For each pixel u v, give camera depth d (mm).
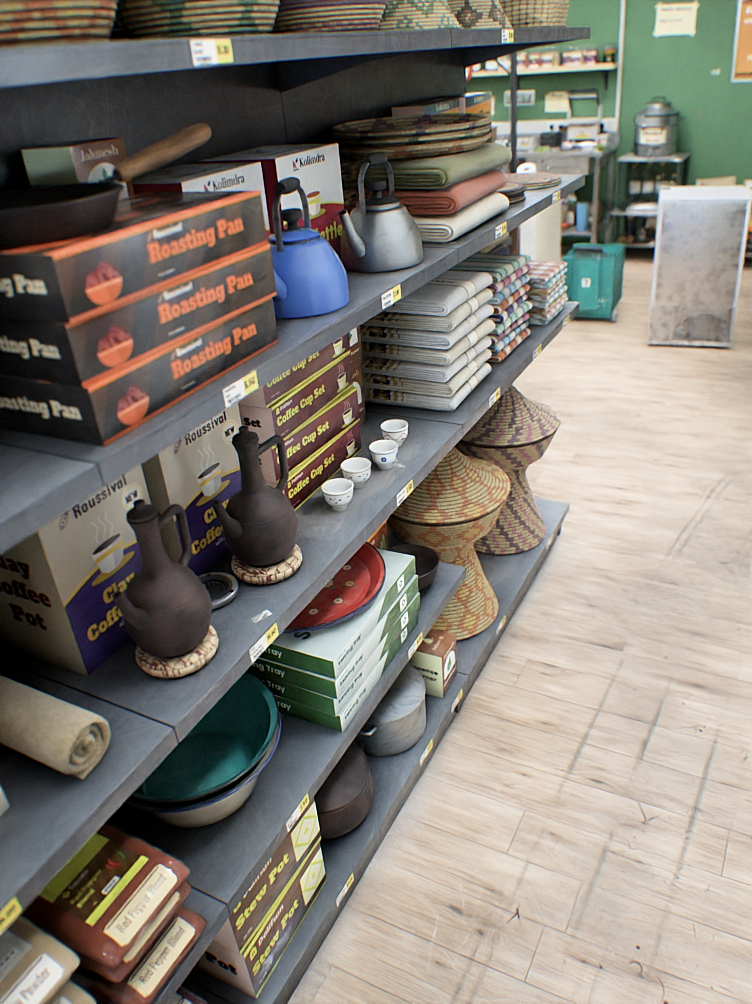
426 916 1734
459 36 1423
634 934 1658
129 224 879
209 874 1272
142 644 1080
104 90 1206
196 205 961
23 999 891
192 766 1441
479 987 1589
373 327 1836
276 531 1247
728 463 3423
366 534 1438
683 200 4300
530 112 6829
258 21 1057
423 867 1842
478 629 2294
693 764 2037
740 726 2134
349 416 1617
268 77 1549
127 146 1267
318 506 1506
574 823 1914
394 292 1370
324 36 1056
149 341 904
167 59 817
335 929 1724
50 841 884
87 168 1061
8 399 903
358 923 1732
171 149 977
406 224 1446
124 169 929
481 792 2017
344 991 1603
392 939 1694
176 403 963
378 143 1592
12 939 954
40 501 775
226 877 1265
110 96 1218
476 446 2435
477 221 1706
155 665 1101
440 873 1825
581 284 5116
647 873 1780
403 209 1451
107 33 855
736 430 3695
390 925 1722
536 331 2305
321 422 1529
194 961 1167
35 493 782
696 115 6255
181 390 966
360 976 1628
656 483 3320
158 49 804
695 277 4481
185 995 1257
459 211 1654
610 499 3235
